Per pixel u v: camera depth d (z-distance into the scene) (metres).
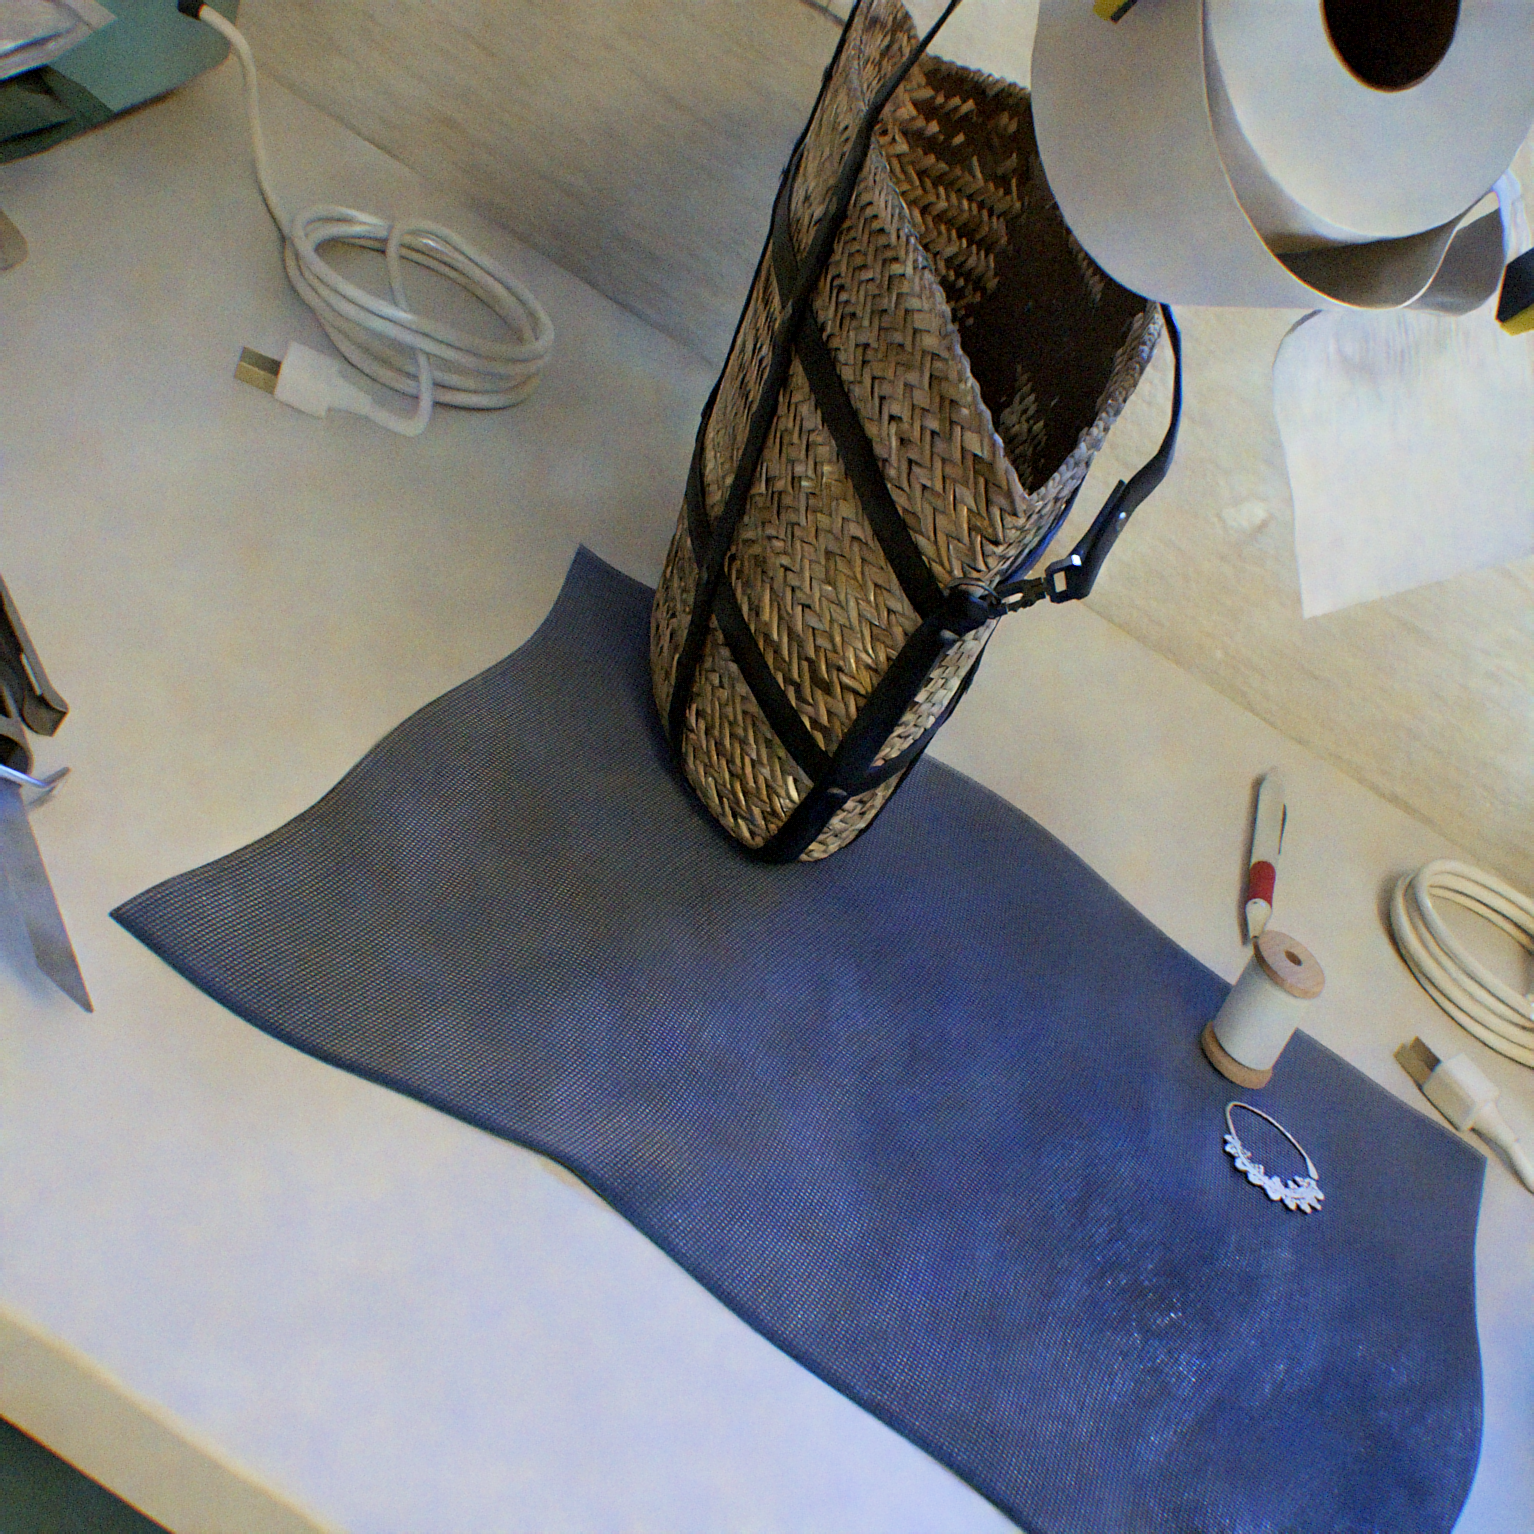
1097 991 0.787
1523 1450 0.705
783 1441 0.567
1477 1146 0.830
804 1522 0.551
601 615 0.821
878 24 0.815
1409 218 0.408
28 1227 0.511
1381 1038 0.856
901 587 0.627
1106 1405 0.631
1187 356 0.974
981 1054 0.728
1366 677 1.004
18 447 0.734
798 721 0.681
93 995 0.572
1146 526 1.007
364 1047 0.600
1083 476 0.673
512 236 1.038
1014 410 0.796
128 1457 0.499
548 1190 0.594
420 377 0.870
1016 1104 0.716
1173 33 0.399
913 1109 0.690
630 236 1.026
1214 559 1.004
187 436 0.786
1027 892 0.815
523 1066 0.624
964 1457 0.589
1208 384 0.975
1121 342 0.697
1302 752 1.015
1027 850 0.836
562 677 0.778
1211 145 0.395
